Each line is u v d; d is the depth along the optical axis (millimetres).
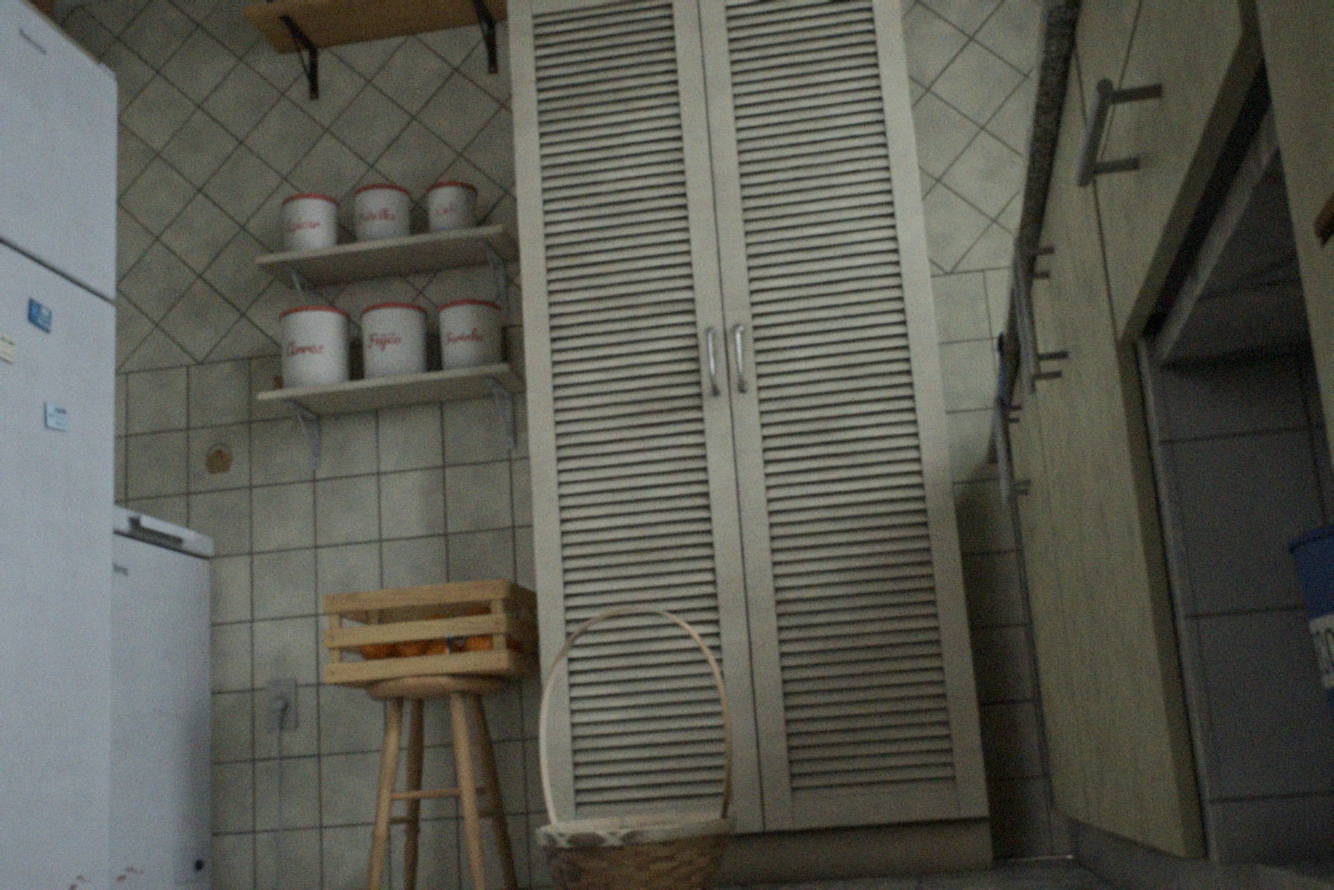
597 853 2271
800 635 3059
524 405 3656
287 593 3662
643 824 2554
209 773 3543
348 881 3496
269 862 3536
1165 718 1319
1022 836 3267
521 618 3551
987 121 3604
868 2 3312
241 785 3585
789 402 3162
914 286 3161
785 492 3123
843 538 3084
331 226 3699
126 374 3855
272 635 3647
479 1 3764
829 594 3066
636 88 3373
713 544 3136
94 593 2962
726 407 3177
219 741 3616
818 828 2994
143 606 3325
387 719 3557
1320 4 635
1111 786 1811
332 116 3902
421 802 3504
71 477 2924
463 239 3559
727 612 3090
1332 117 635
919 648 3017
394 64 3902
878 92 3266
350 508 3678
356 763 3548
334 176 3866
